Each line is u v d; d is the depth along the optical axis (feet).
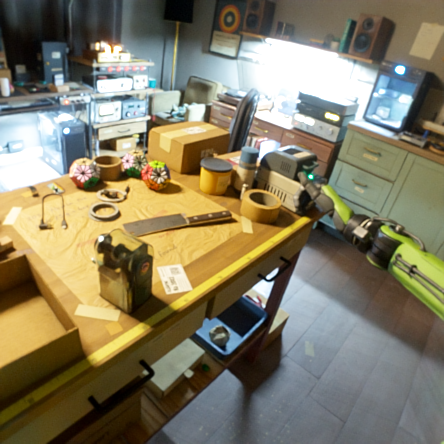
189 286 2.073
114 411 2.436
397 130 6.721
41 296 1.789
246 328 4.185
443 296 1.457
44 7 7.594
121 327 1.727
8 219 2.333
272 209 2.777
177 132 3.480
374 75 7.667
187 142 3.272
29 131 8.952
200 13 10.318
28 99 6.613
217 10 9.841
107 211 2.632
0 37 6.708
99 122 8.650
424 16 6.555
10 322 1.607
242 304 4.411
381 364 5.105
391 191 6.709
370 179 6.929
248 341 4.027
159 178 2.944
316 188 2.142
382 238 1.814
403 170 6.397
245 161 3.024
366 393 4.620
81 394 1.583
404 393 4.688
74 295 1.855
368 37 6.822
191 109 9.224
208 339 3.952
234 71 10.311
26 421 1.284
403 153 6.283
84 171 2.768
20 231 2.244
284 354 5.047
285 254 3.058
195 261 2.290
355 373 4.901
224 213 2.758
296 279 6.629
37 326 1.620
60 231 2.321
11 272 1.741
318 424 4.138
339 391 4.600
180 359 3.407
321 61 8.402
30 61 7.904
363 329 5.716
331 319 5.824
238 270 2.280
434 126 6.772
